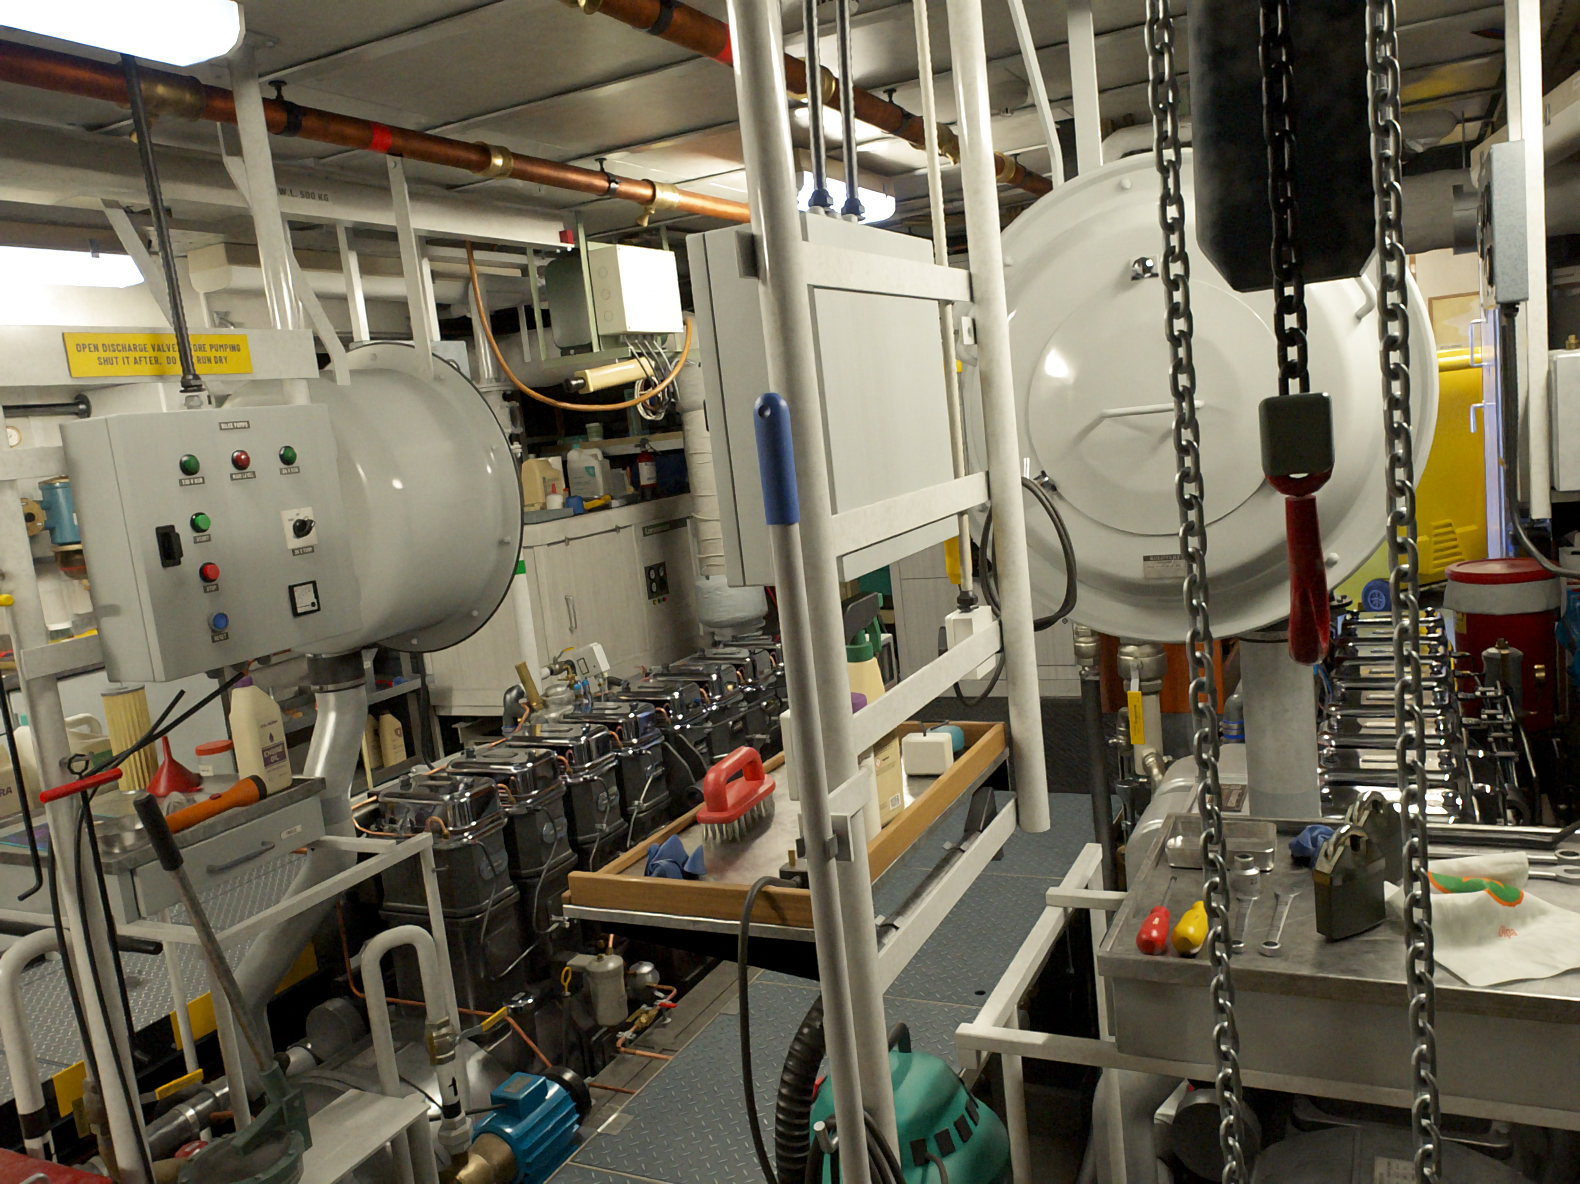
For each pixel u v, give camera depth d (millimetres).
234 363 1913
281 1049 3806
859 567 1262
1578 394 2108
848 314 1260
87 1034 1731
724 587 4847
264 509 1813
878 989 1146
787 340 1053
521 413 6399
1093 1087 3187
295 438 1868
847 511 1229
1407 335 618
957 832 3875
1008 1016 1541
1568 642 4008
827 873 981
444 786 3083
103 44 1578
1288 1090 1275
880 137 3232
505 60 2241
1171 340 667
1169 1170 2400
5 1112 2684
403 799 3061
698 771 3853
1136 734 3253
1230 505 1752
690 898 1225
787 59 2198
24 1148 3470
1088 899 1773
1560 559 4395
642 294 3803
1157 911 1402
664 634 5648
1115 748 4530
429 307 3580
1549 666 4192
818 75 1333
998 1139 1679
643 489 5789
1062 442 1835
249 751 2392
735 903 1202
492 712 5143
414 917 3053
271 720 2428
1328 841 1335
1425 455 1703
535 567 4902
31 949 1789
